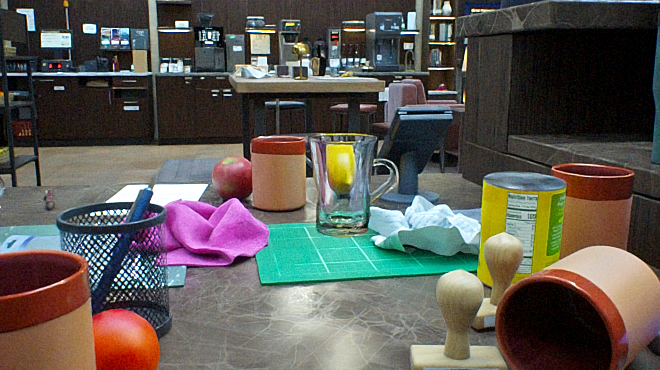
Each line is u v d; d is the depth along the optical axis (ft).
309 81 10.720
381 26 26.068
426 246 2.267
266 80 11.241
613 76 3.293
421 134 3.018
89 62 25.543
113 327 1.289
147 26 26.272
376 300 1.843
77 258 1.167
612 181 2.000
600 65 3.268
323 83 10.756
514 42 3.162
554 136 3.173
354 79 11.219
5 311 0.972
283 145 2.869
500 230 1.876
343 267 2.112
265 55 27.319
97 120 24.843
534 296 1.466
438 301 1.346
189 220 2.296
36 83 24.197
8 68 24.261
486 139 3.498
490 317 1.613
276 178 2.894
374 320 1.699
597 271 1.322
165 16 26.300
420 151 3.172
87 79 26.187
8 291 1.198
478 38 3.562
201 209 2.545
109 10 25.897
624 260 1.410
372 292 1.907
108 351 1.260
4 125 24.273
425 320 1.699
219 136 25.536
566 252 2.095
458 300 1.307
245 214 2.348
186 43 26.647
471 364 1.339
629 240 2.296
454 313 1.323
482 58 3.517
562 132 3.301
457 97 28.264
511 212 1.844
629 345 1.241
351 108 11.491
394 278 2.032
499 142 3.337
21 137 24.768
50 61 24.984
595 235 2.038
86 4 25.701
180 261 2.152
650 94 3.350
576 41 3.220
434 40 28.548
